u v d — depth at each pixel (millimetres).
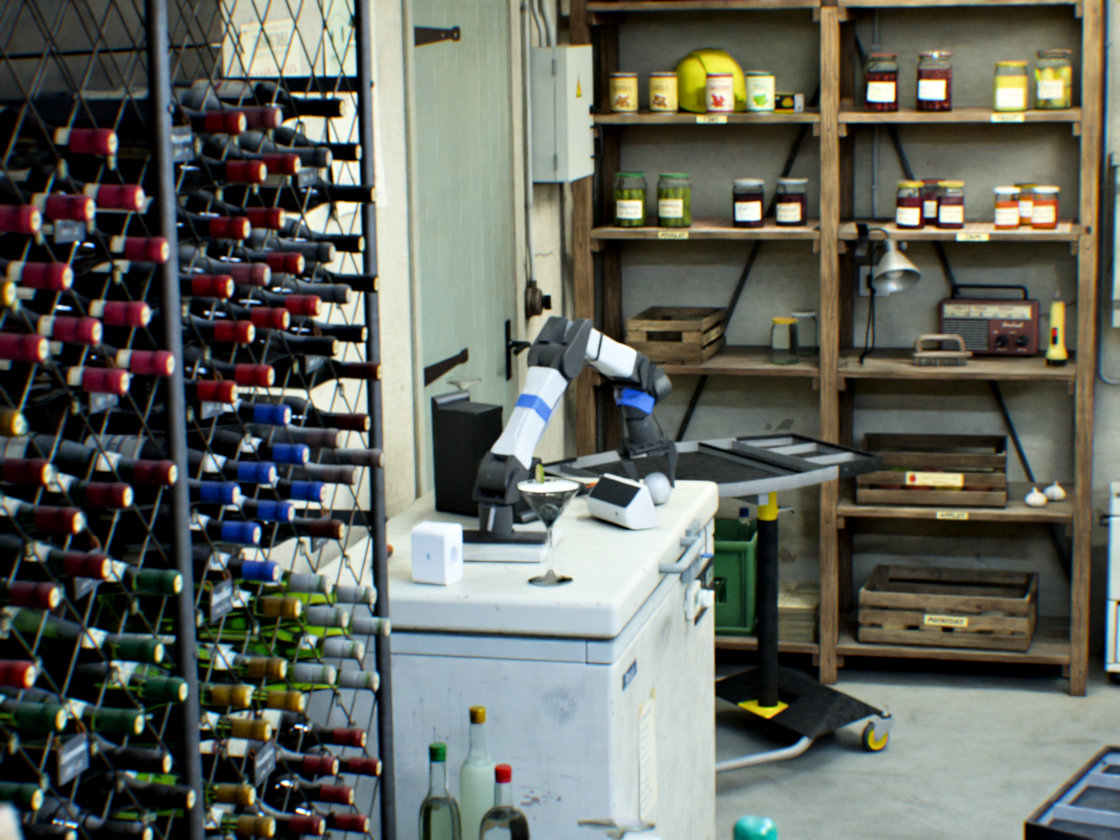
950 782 5731
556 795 4119
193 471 3339
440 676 4129
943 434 6691
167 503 3212
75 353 2953
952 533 6863
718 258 6876
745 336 6896
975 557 6861
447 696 4132
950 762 5880
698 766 4918
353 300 4779
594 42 6844
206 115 3180
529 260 6147
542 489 4137
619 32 6822
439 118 5349
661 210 6480
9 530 2722
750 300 6875
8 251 2945
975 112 6264
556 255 6494
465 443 4683
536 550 4333
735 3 6285
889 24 6649
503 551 4330
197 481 3210
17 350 2602
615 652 4068
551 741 4104
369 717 4172
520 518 4624
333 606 4145
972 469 6818
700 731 4932
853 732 6133
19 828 2714
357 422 3732
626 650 4166
